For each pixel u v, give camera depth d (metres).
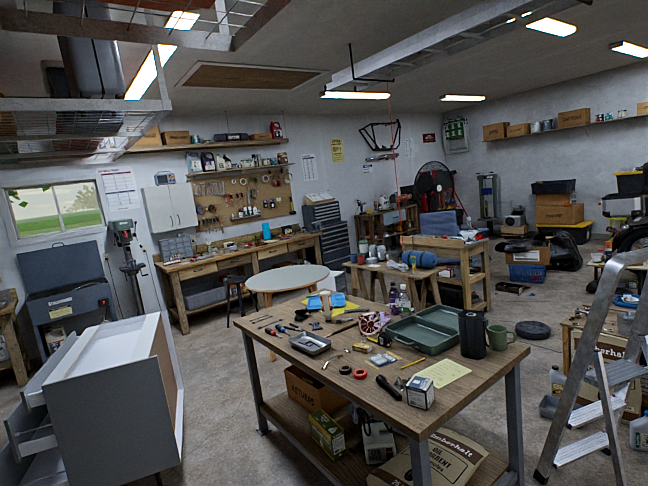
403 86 5.129
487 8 2.279
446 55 2.940
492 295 4.592
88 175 4.478
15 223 4.169
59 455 2.324
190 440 2.643
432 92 5.857
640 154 5.821
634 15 3.425
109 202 4.635
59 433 1.954
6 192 4.107
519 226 7.180
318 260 5.839
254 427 2.691
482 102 7.676
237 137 5.375
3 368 3.768
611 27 3.700
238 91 4.214
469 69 4.658
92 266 4.526
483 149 7.868
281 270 4.179
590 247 6.091
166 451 2.155
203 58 3.036
